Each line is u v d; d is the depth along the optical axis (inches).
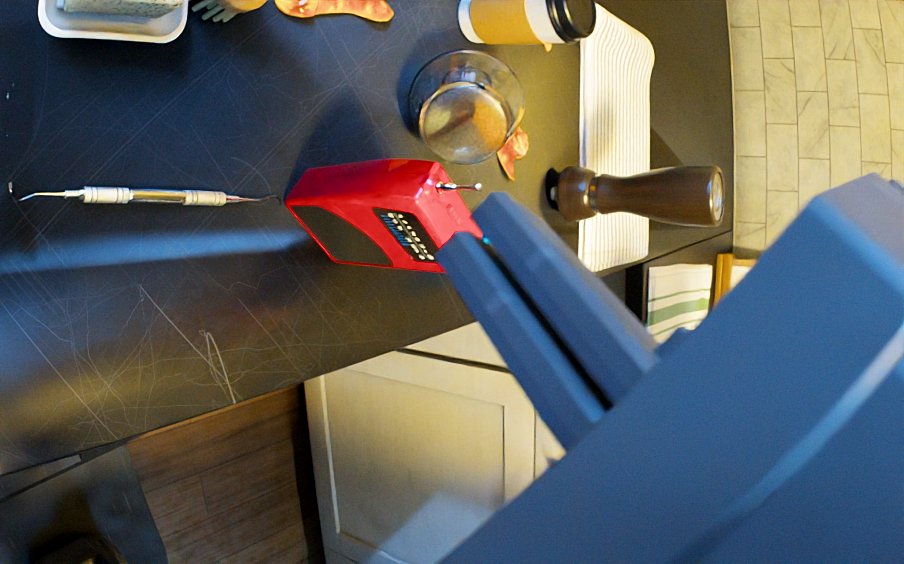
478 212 5.34
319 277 16.54
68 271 10.92
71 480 36.40
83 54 10.57
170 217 12.83
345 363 17.55
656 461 3.13
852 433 2.63
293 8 14.60
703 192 21.47
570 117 27.29
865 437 2.58
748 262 51.46
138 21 11.31
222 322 14.17
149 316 12.58
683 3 40.70
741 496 2.79
